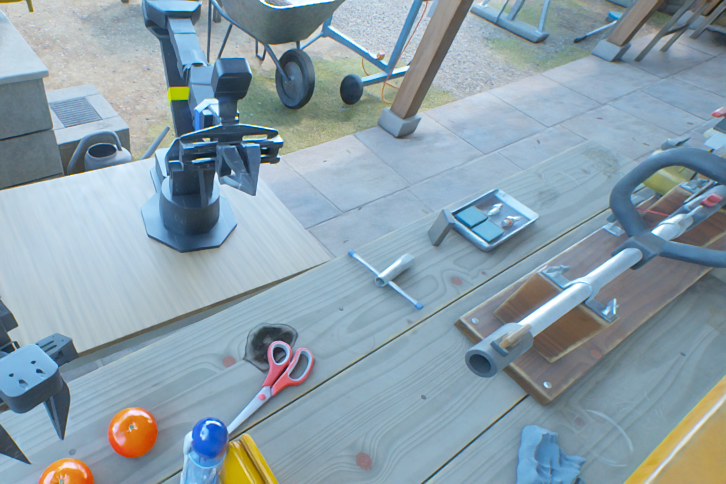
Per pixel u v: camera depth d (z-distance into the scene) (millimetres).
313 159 2439
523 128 2939
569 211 1031
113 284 837
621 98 3365
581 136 2955
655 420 712
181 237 921
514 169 2625
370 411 659
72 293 813
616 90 3436
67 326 770
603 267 673
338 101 2875
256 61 3072
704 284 925
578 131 2991
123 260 876
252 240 954
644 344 807
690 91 3531
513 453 646
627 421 704
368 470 605
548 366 723
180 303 830
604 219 1026
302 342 719
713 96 3508
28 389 350
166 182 908
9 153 1626
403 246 890
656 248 695
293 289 785
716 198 767
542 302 698
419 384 698
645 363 780
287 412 642
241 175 568
